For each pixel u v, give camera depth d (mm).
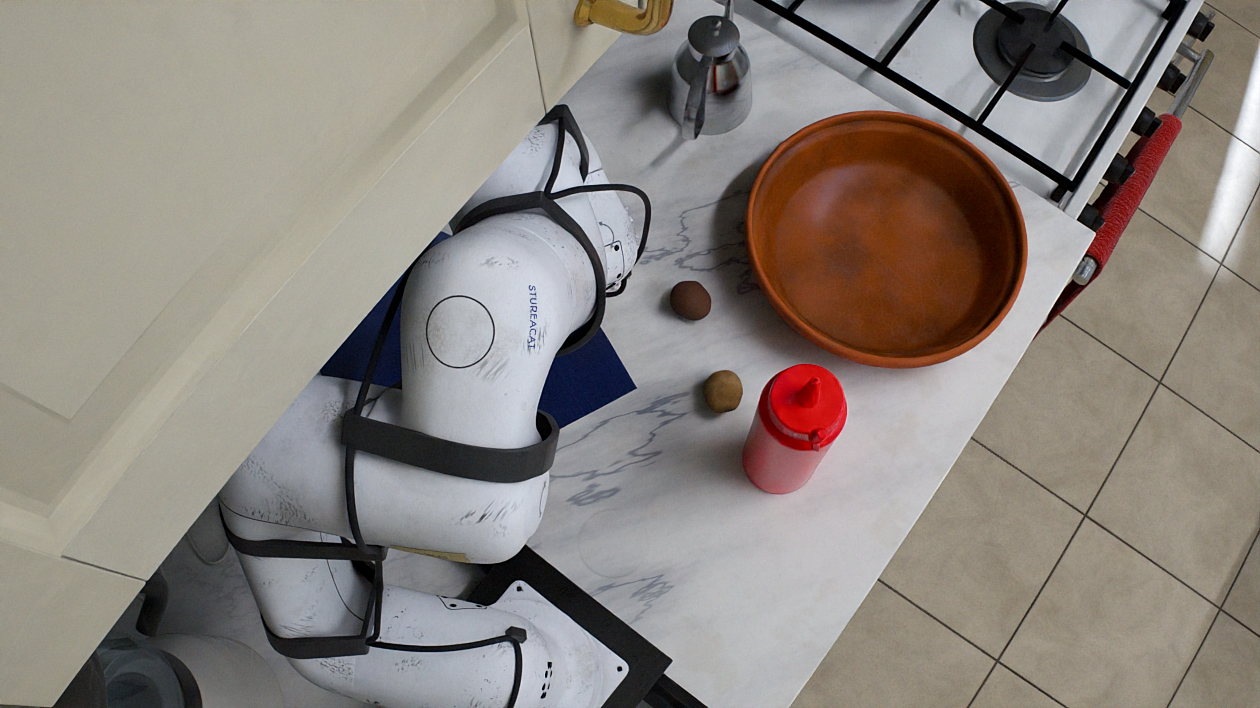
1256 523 1859
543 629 817
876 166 1079
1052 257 1055
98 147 242
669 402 1002
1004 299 979
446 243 468
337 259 380
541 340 466
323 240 364
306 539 546
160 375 335
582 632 822
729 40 996
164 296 302
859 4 1216
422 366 458
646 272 1047
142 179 264
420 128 377
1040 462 1902
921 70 1184
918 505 969
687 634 929
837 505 969
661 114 1109
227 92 274
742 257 1053
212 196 295
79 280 264
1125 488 1884
